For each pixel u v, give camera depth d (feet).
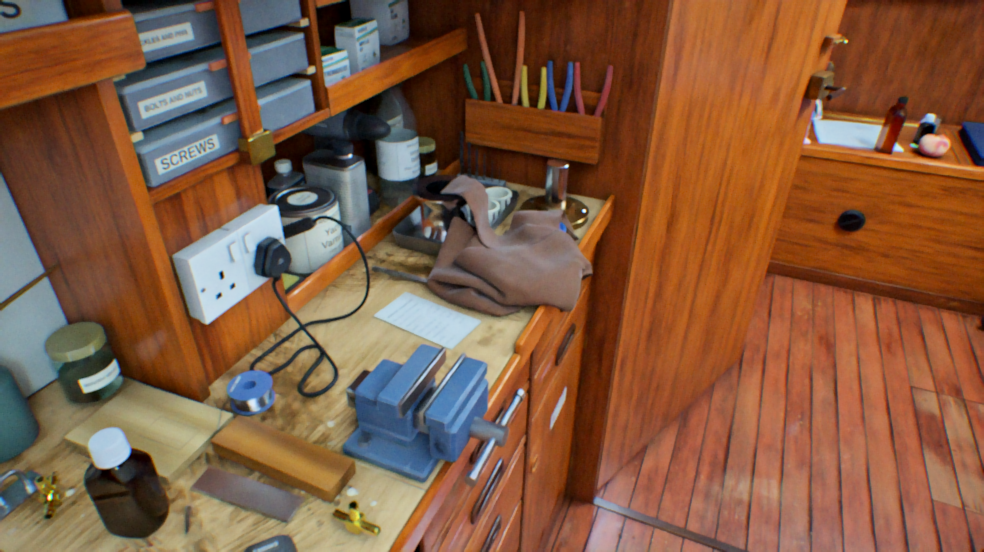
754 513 5.586
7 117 2.101
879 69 8.834
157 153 2.108
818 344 7.591
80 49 1.610
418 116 4.391
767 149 5.338
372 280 3.302
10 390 2.233
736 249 5.785
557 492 5.154
